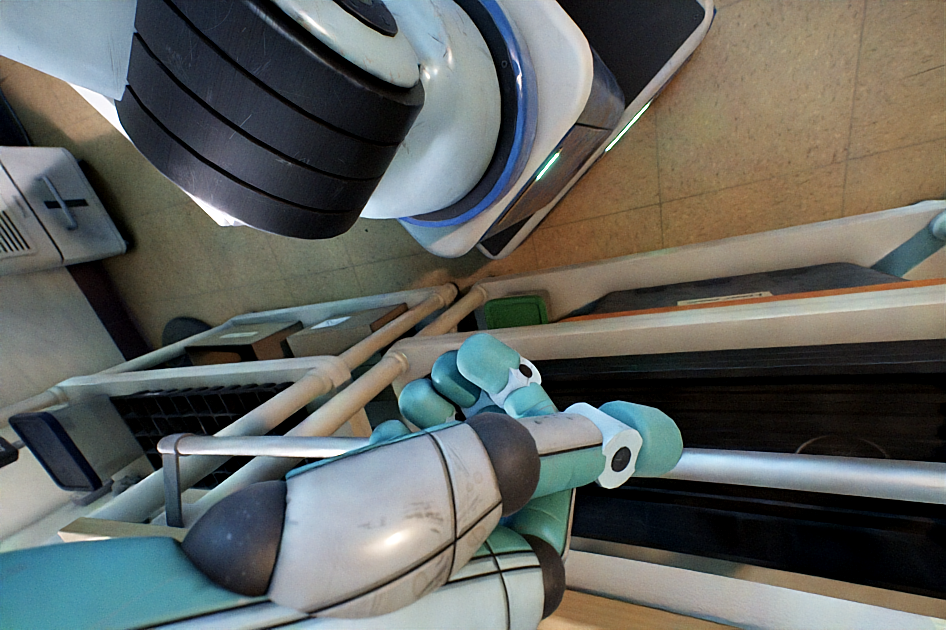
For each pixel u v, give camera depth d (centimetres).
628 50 71.5
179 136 20.8
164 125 20.7
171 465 38.7
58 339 166.4
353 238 128.8
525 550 10.7
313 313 134.1
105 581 6.6
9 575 6.4
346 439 31.0
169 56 19.1
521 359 17.6
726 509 59.0
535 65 38.0
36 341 161.5
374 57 20.4
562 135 40.2
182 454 39.0
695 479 21.0
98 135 149.4
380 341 88.7
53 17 18.4
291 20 18.7
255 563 7.4
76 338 170.6
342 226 27.4
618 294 91.2
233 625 6.8
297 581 7.3
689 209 93.1
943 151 77.4
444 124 29.9
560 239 105.6
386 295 123.2
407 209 34.9
